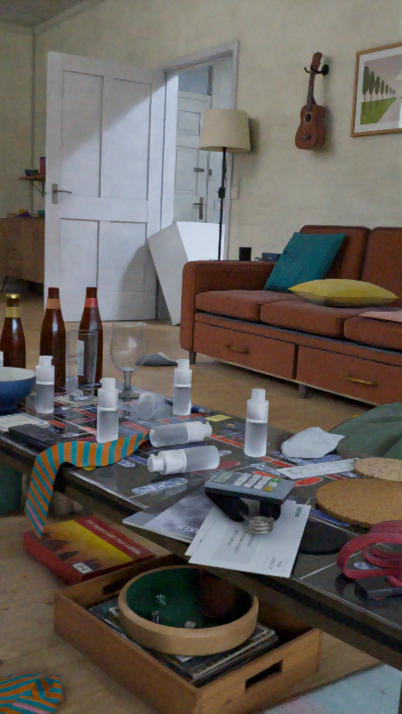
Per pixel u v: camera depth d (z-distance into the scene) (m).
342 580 0.787
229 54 5.305
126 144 5.891
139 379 3.774
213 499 0.958
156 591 1.405
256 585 0.834
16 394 1.430
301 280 4.029
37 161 8.185
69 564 1.562
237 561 0.801
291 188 4.782
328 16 4.417
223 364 4.319
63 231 5.736
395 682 1.266
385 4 4.055
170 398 1.584
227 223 5.347
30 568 1.640
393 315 3.019
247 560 0.805
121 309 6.099
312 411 3.255
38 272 7.189
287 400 3.450
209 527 0.895
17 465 1.230
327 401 3.468
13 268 7.653
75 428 1.343
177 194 7.533
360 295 3.411
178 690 1.116
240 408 3.249
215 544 0.843
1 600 1.493
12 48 7.949
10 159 8.142
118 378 3.774
